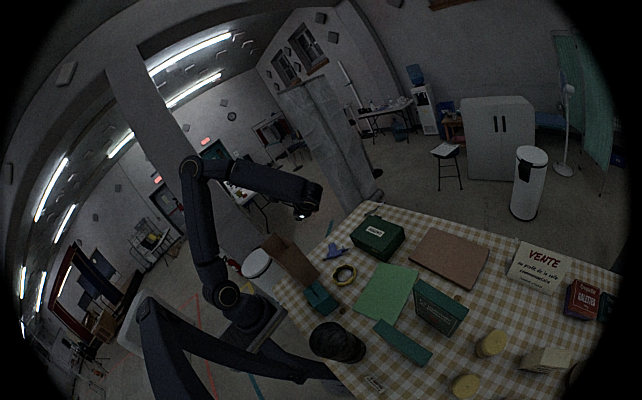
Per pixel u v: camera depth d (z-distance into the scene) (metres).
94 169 2.856
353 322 0.545
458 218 1.370
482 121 1.127
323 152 1.736
